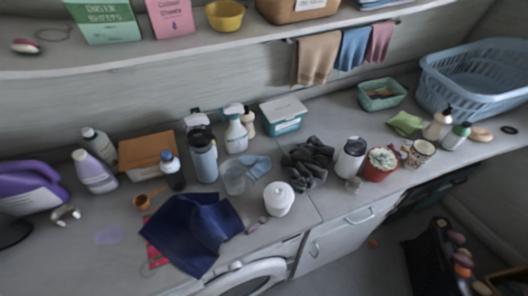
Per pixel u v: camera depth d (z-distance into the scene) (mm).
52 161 1083
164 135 1073
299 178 1032
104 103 1008
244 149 1173
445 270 1406
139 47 724
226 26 772
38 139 1016
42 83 889
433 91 1301
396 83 1404
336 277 1710
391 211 1576
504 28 1491
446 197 2022
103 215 965
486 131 1276
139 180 1050
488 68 1490
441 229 1509
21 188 866
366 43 1204
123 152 1011
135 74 976
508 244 1788
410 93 1484
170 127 1191
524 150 1555
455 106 1232
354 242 1536
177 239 913
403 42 1438
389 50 1438
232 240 922
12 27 733
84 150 889
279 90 1319
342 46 1165
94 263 864
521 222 1691
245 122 1132
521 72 1408
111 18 690
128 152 1010
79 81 920
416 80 1564
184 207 953
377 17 918
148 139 1057
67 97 943
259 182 1075
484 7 1506
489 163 1705
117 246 897
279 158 1158
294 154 1094
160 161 999
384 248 1841
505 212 1731
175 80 1055
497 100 1136
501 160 1649
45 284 836
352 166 1034
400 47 1456
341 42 1187
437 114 1187
